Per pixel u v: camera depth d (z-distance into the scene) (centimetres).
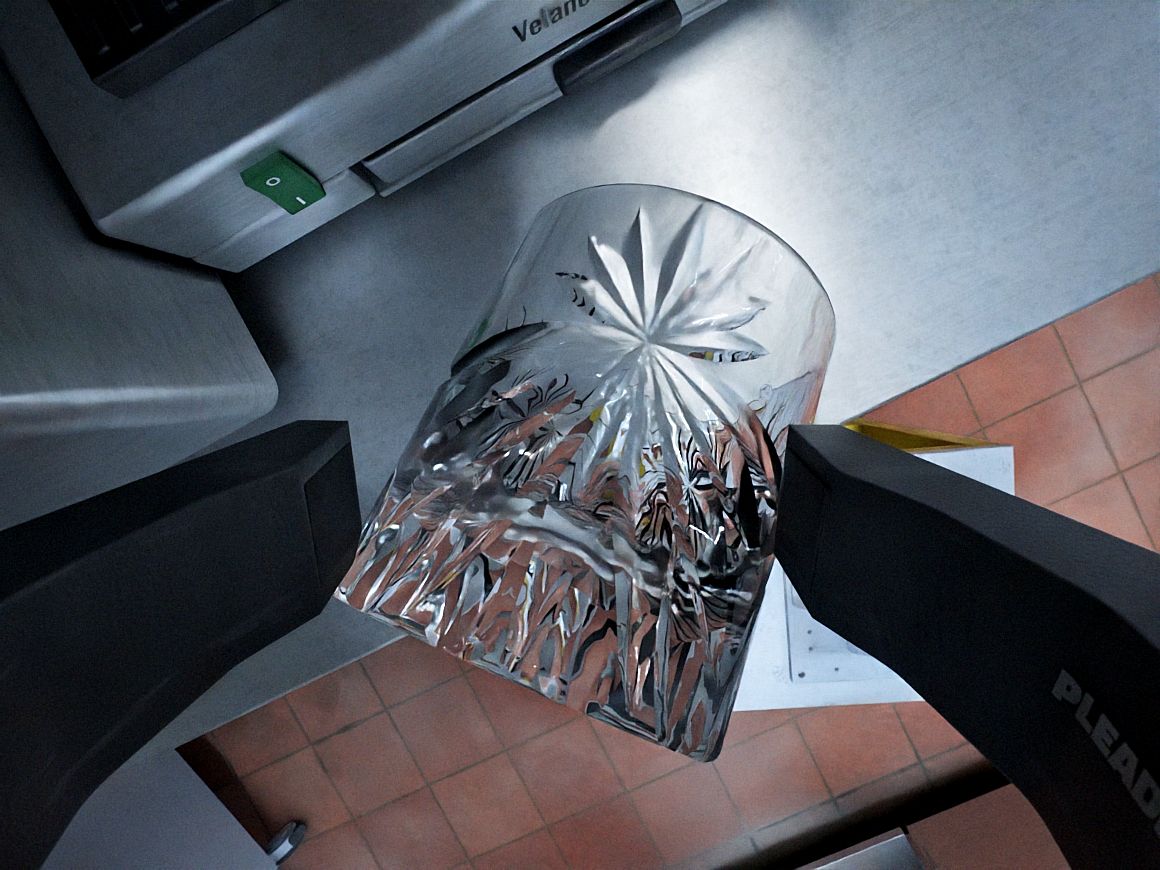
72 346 18.6
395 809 129.8
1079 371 112.1
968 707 6.8
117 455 23.1
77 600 5.8
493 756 127.2
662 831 126.4
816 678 71.6
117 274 22.0
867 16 27.9
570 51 24.9
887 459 8.5
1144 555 6.0
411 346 30.8
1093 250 28.3
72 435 18.5
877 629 8.0
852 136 28.4
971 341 29.0
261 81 20.2
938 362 29.2
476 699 126.1
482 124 27.1
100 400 18.8
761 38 28.3
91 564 5.9
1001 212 28.3
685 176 29.1
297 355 31.2
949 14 27.6
